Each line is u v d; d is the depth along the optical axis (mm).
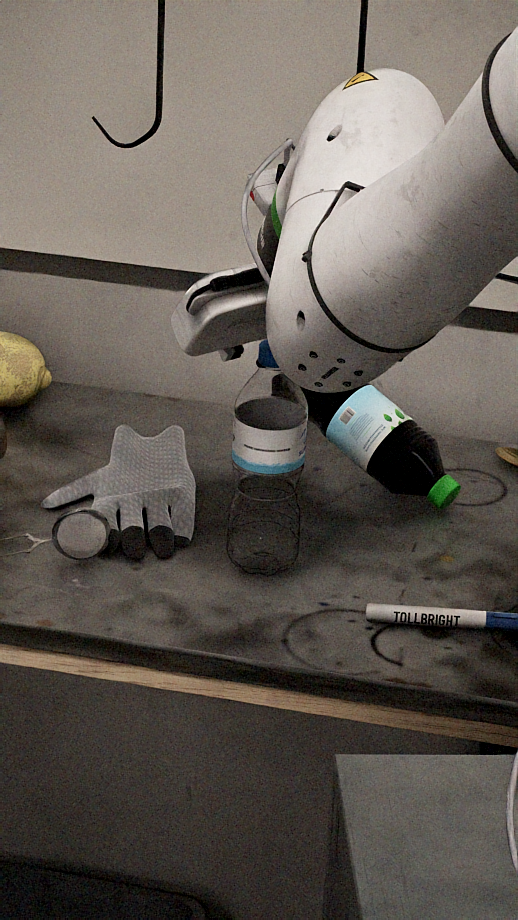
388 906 1332
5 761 2341
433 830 1407
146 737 2283
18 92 1991
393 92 1460
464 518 1891
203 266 2019
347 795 1439
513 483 1960
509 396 2021
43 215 2037
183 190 1992
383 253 1311
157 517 1831
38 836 2373
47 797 2348
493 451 2021
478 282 1312
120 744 2295
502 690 1630
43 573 1766
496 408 2030
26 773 2341
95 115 1982
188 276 2048
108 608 1718
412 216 1284
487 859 1381
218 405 2090
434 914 1326
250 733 2250
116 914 2296
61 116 1990
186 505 1847
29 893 2313
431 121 1467
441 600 1754
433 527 1872
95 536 1761
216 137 1963
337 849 1468
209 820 2309
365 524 1872
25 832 2375
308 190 1438
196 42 1930
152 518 1833
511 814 1252
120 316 2083
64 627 1688
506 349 2002
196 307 1613
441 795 1444
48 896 2309
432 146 1270
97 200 2017
